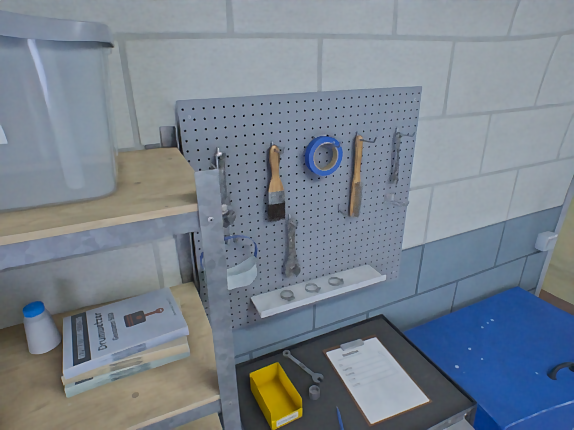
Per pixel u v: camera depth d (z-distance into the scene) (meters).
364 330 1.392
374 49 1.034
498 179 1.483
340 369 1.214
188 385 0.708
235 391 0.696
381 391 1.128
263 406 1.050
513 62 1.284
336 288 1.167
